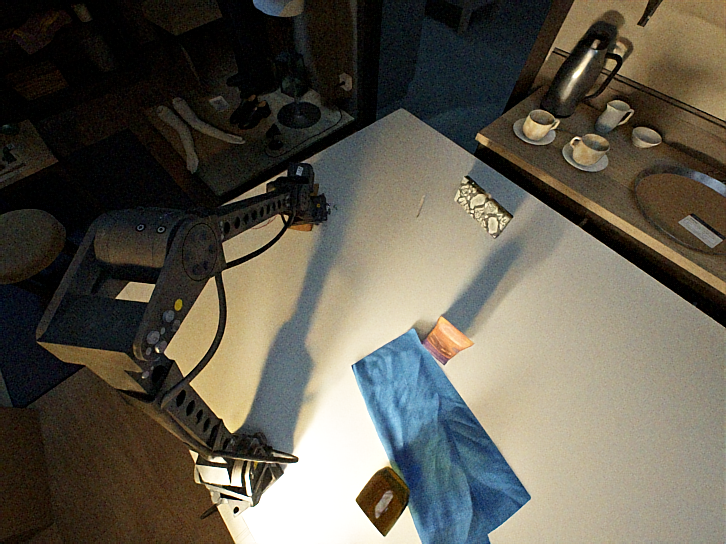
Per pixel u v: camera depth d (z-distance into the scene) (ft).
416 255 2.779
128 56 8.712
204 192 6.612
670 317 2.503
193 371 0.911
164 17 7.550
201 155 6.725
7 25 7.254
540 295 2.591
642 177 3.067
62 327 0.699
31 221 4.312
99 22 7.333
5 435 3.813
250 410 2.122
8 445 3.780
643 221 2.808
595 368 2.291
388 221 2.971
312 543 1.770
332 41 6.478
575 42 3.481
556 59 3.666
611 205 2.901
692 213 2.842
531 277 2.678
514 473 1.950
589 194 2.969
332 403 2.152
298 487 1.905
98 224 0.802
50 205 6.362
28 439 4.054
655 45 3.018
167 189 6.618
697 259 2.605
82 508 3.867
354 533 1.796
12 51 6.665
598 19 3.218
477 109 8.229
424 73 9.098
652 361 2.320
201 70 9.062
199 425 1.111
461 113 8.129
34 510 3.648
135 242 0.775
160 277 0.741
